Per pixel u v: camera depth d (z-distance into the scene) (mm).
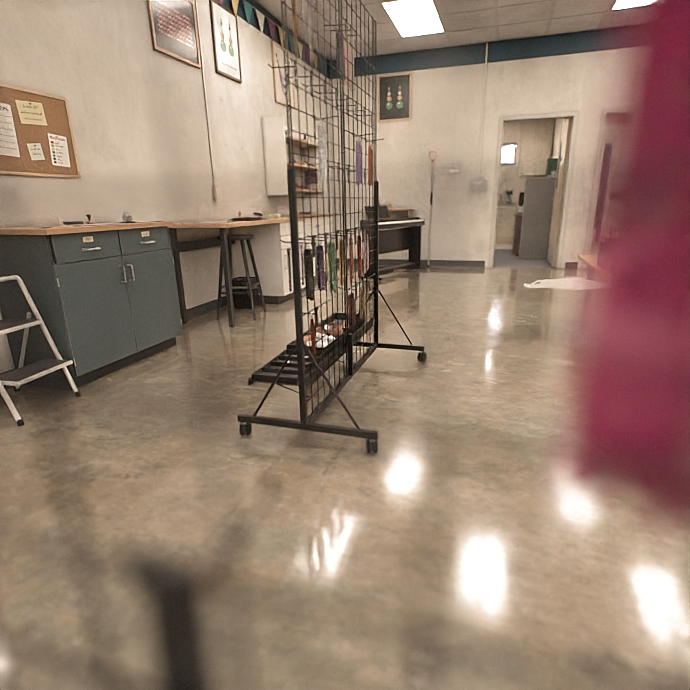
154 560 204
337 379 2792
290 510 1609
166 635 221
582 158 6509
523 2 5182
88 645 1132
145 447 2049
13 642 256
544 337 3556
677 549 1402
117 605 1243
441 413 2319
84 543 207
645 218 130
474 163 6931
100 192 3275
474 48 6517
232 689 1022
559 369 2885
